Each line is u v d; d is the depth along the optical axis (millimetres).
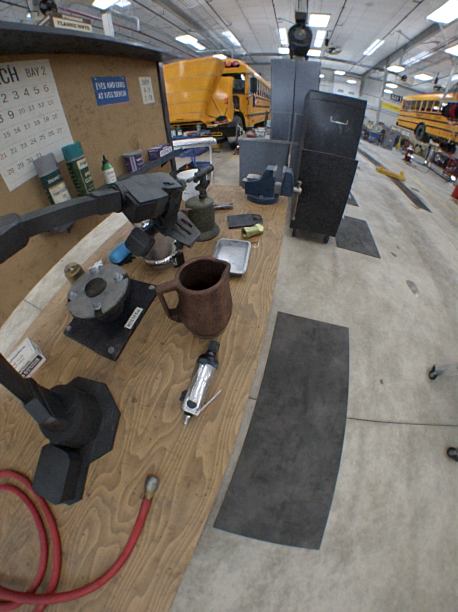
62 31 215
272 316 1555
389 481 666
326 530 573
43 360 461
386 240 2188
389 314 1458
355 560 420
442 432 742
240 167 2969
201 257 442
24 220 163
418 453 716
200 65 3169
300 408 1081
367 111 12944
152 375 448
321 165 1523
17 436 314
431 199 3527
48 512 206
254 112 6147
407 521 474
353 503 642
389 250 2046
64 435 278
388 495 612
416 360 1143
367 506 608
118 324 533
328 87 12870
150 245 395
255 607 340
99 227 2707
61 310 590
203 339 507
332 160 1450
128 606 114
